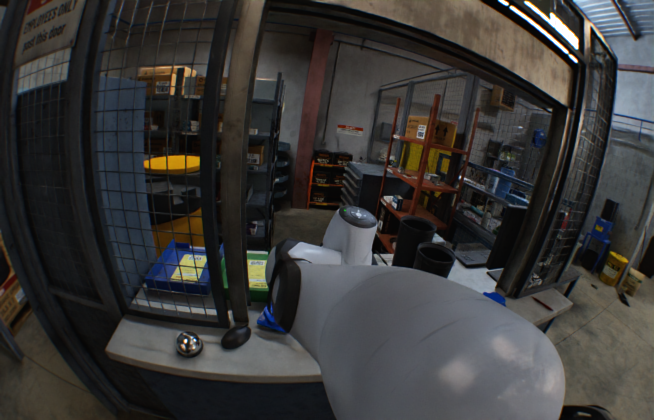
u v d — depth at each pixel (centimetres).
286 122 415.0
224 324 61.1
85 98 29.7
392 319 9.1
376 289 12.5
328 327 12.7
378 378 6.9
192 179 137.6
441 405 5.1
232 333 57.7
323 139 442.4
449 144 211.1
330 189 483.2
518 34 57.9
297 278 19.3
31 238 30.8
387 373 6.9
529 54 61.4
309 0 42.8
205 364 48.1
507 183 193.5
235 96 45.7
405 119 328.8
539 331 7.0
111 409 56.9
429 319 8.2
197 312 63.9
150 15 255.5
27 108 20.1
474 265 125.7
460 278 113.6
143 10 244.3
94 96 31.5
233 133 48.4
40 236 34.9
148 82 150.0
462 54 61.7
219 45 38.0
